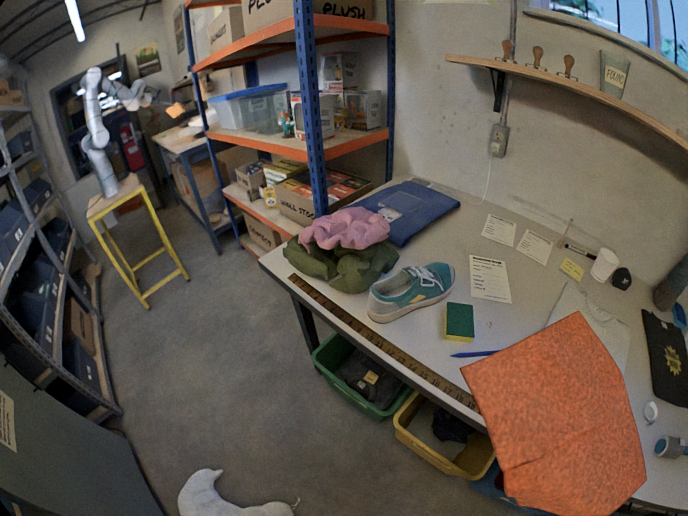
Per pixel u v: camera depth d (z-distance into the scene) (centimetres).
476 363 41.0
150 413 91.2
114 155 365.2
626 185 45.3
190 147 134.9
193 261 183.8
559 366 34.9
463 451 81.4
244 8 64.1
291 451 86.8
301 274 61.5
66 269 104.5
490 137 69.9
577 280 52.7
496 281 56.3
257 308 147.9
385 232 55.5
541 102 55.0
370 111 88.1
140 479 57.6
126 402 92.4
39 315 64.1
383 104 95.5
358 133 90.7
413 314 51.2
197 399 101.9
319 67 104.8
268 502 68.1
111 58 172.5
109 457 50.4
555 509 19.4
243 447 86.4
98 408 77.0
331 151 79.3
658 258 42.2
